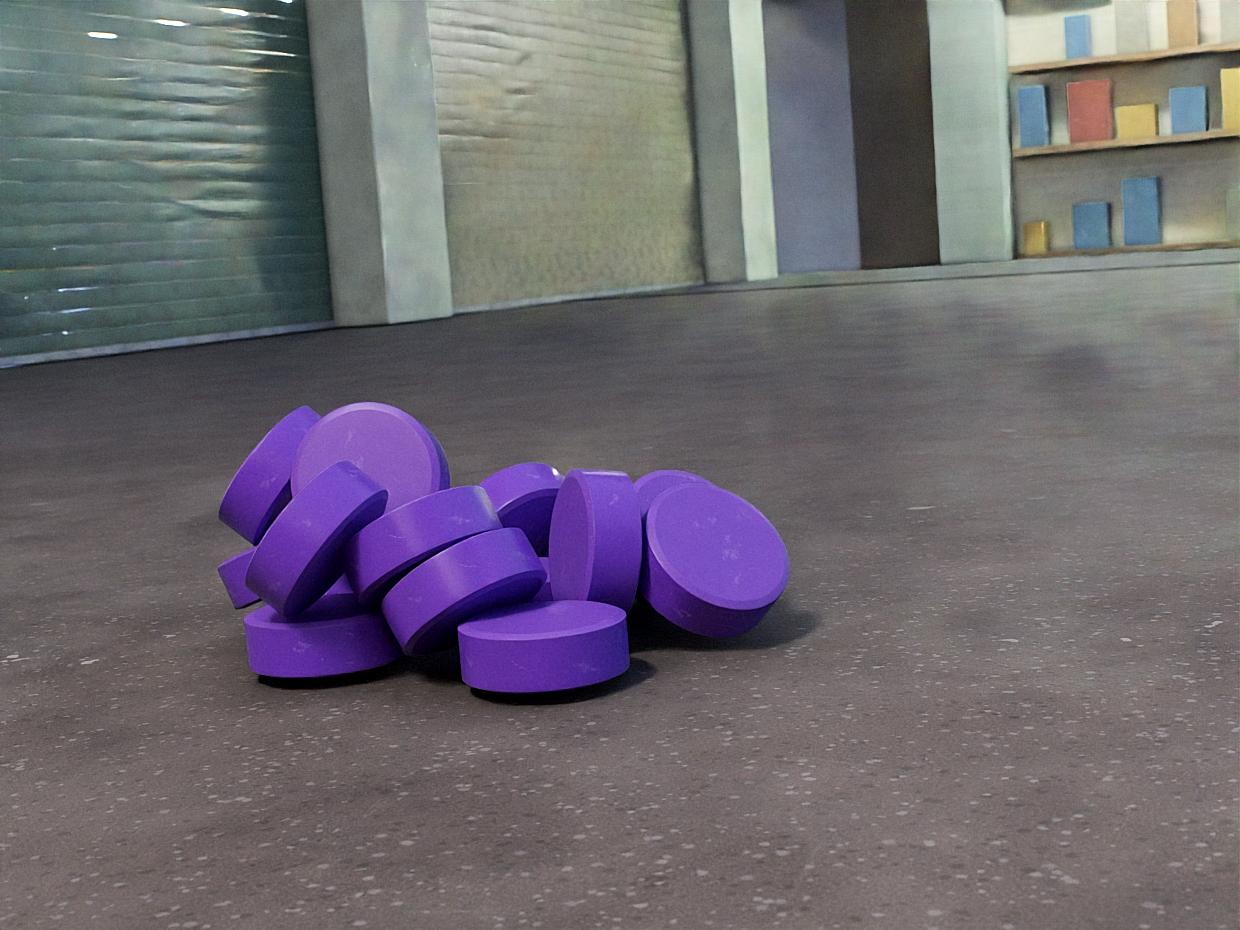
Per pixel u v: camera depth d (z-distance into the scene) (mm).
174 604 1207
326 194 7302
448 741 806
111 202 6196
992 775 696
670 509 956
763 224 10890
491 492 1066
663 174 10271
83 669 1017
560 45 9159
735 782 713
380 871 636
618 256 9741
